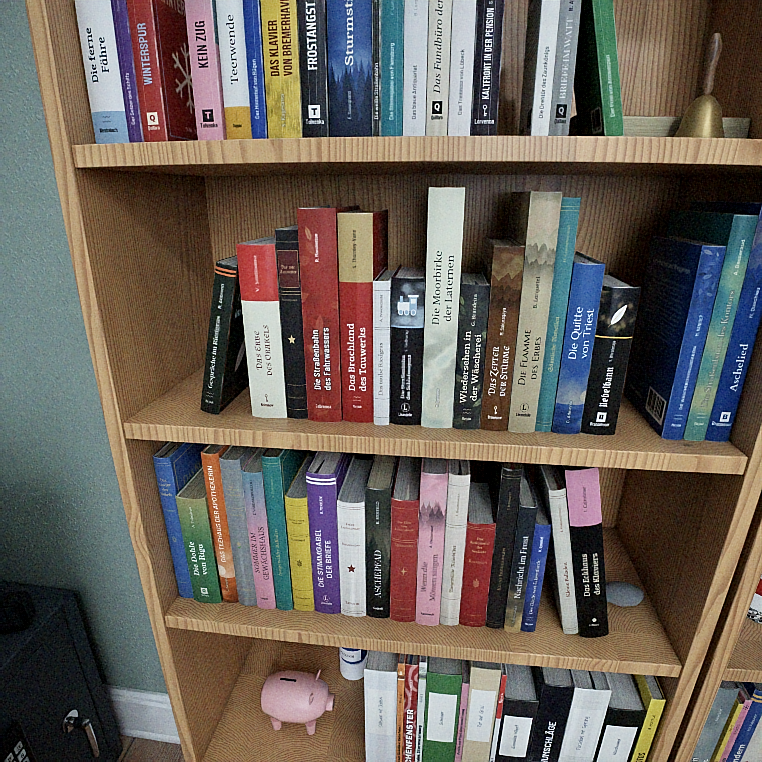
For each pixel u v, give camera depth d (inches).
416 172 26.79
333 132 19.59
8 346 38.32
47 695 40.75
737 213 20.23
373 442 22.59
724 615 23.80
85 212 20.62
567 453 21.63
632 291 20.32
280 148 18.65
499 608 26.98
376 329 22.08
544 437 22.50
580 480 23.42
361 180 29.76
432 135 19.07
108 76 19.66
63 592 43.45
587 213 28.87
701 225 21.33
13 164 33.16
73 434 40.52
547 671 27.76
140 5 18.65
